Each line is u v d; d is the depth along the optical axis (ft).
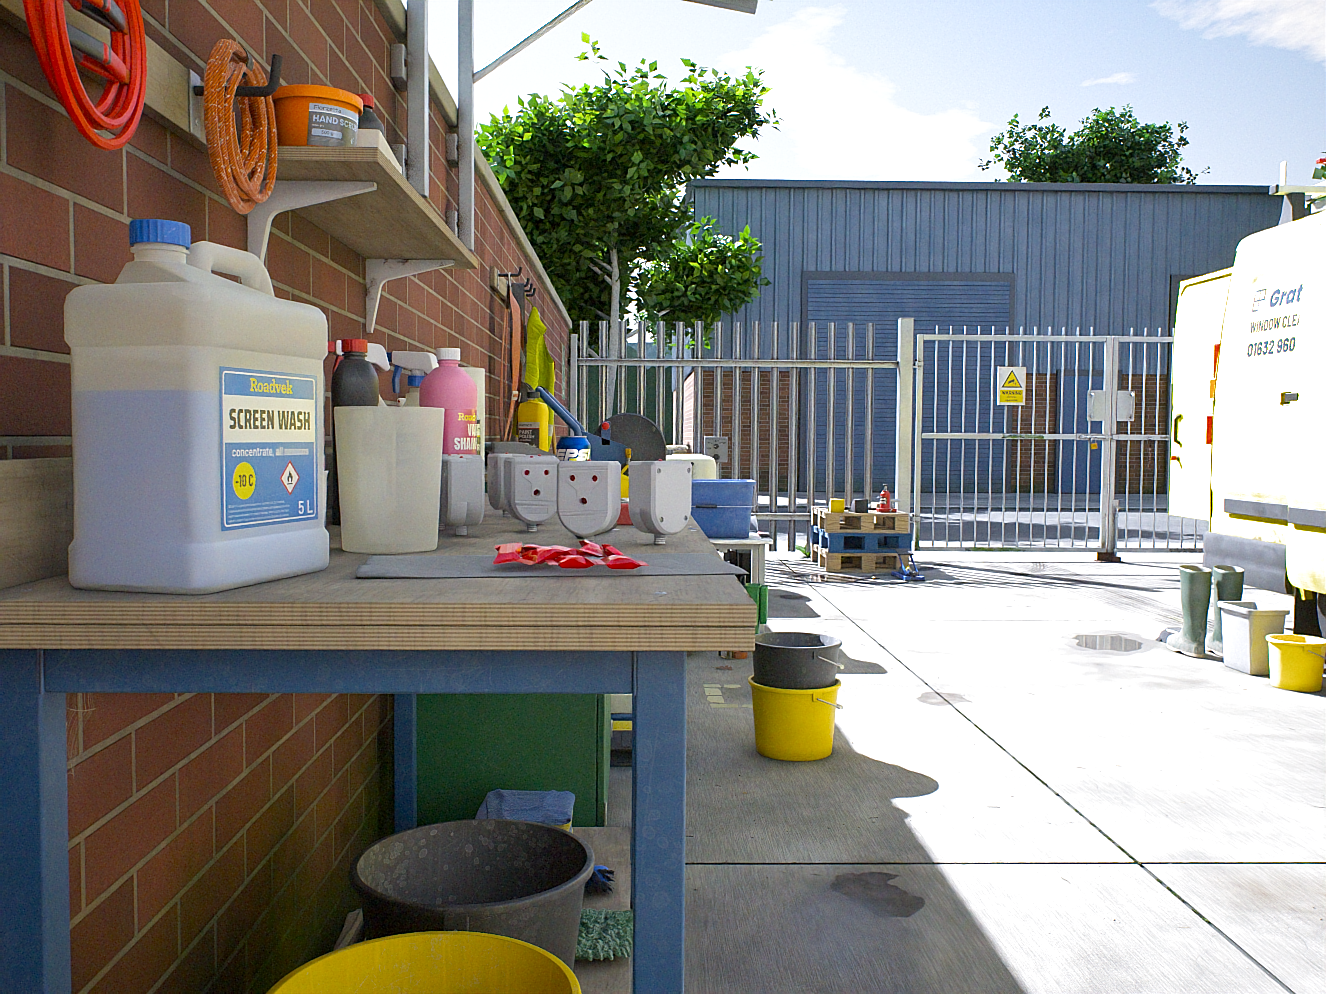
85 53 3.062
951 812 9.825
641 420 12.521
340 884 6.712
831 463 29.967
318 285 6.164
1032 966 6.970
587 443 6.815
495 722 8.155
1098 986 6.721
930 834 9.276
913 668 15.944
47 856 2.871
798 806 9.955
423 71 8.050
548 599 2.801
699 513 17.749
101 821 3.673
